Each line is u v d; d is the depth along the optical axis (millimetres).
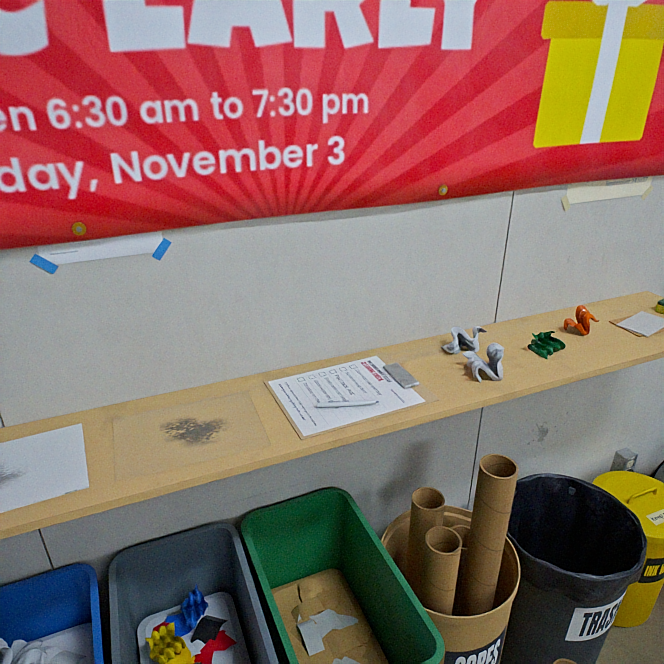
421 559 1500
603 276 1600
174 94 947
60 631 1305
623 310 1573
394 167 1170
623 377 1852
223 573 1446
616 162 1410
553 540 1870
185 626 1341
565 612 1533
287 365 1298
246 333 1219
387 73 1078
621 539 1659
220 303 1165
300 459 1440
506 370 1280
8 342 1030
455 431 1633
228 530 1371
